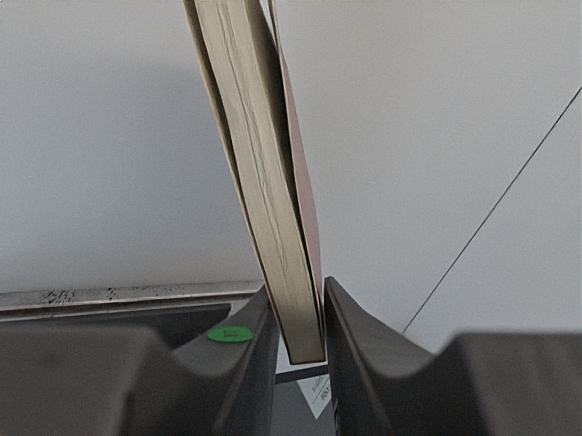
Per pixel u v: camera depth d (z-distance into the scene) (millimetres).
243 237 398
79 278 349
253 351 83
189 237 371
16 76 245
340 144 377
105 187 310
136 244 352
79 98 266
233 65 105
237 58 105
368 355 77
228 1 103
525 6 368
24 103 255
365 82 348
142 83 276
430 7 330
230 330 91
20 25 232
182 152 318
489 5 352
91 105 272
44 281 337
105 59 259
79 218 316
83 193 306
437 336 614
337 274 497
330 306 119
